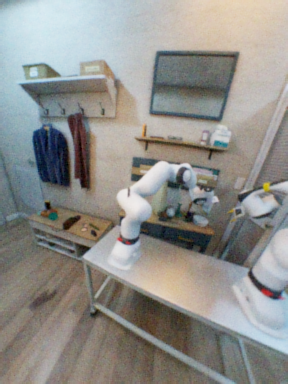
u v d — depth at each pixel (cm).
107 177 125.6
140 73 87.2
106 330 79.1
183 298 47.6
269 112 77.5
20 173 152.8
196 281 55.6
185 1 67.1
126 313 90.7
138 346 73.3
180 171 60.0
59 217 133.8
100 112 102.6
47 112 113.1
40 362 60.8
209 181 99.5
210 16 67.2
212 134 87.3
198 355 71.5
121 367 63.8
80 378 58.0
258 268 45.5
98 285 109.2
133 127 102.9
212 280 56.7
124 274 55.5
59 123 116.5
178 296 48.2
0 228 157.9
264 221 83.1
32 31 91.6
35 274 108.4
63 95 104.0
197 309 43.9
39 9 84.8
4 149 146.5
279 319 37.3
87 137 115.2
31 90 101.6
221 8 64.8
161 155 106.1
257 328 38.7
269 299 40.7
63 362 62.3
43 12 85.0
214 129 89.7
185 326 86.1
